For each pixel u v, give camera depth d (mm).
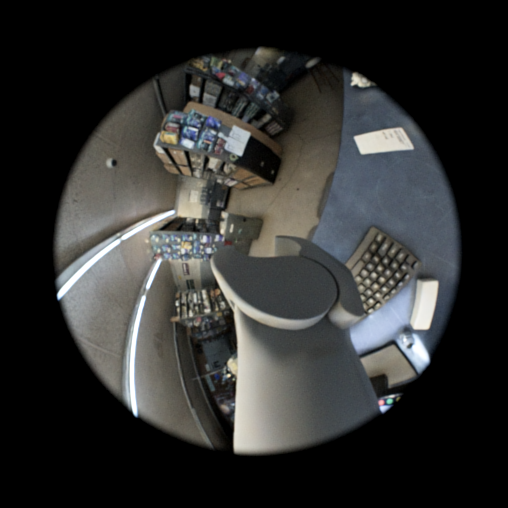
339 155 134
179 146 577
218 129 650
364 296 113
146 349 496
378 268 97
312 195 1055
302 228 1231
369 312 95
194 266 3831
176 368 914
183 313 2123
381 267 92
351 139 87
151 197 1239
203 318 2326
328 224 202
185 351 2033
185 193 3193
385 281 84
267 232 1852
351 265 150
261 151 1102
